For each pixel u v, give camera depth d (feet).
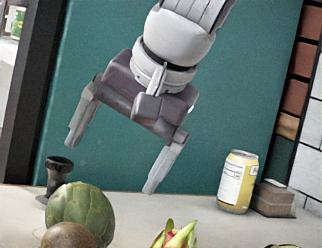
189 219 4.411
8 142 4.427
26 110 4.413
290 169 5.460
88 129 4.675
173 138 2.641
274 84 5.410
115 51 4.638
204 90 5.082
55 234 2.978
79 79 4.553
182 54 2.432
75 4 4.410
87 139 4.689
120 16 4.594
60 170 3.929
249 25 5.151
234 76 5.191
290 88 5.561
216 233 4.244
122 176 4.900
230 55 5.127
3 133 4.502
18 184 4.504
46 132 4.523
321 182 5.211
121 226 3.989
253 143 5.442
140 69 2.523
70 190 3.289
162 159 2.690
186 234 2.584
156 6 2.509
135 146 4.895
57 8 4.354
